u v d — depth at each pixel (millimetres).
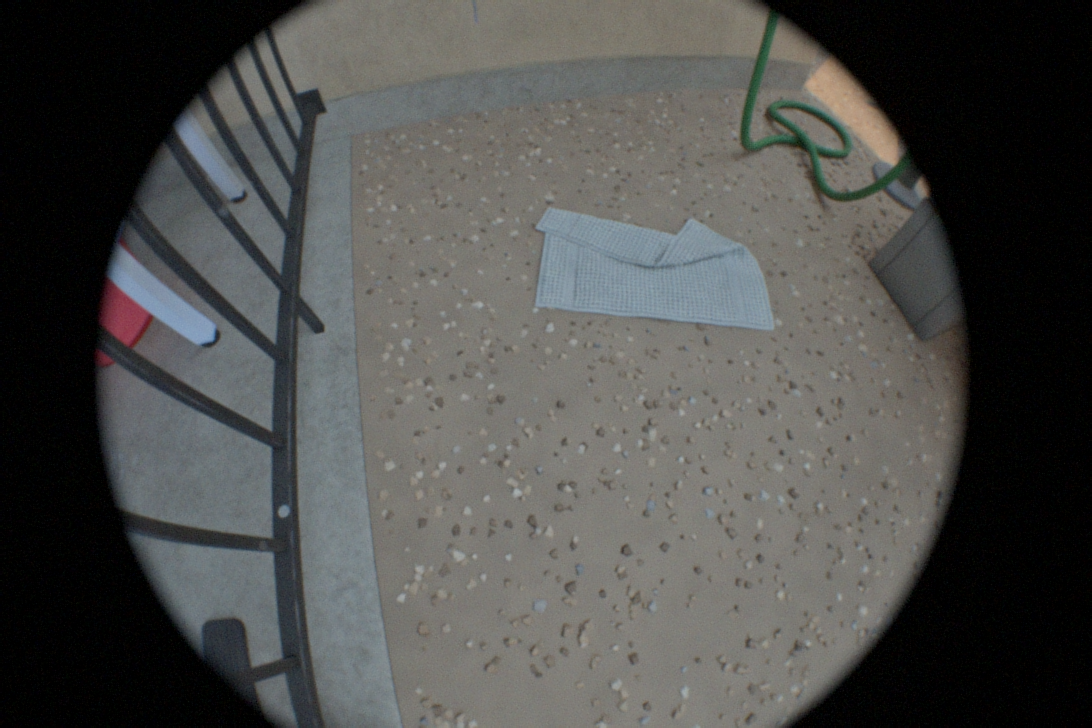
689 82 962
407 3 658
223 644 400
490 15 723
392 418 555
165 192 814
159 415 550
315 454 528
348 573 459
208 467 515
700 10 781
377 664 414
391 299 648
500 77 852
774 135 854
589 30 795
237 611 431
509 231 722
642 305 636
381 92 809
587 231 710
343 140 865
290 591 355
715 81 970
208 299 345
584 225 715
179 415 551
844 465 519
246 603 437
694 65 918
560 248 699
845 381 581
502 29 756
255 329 414
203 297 341
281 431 431
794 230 732
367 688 401
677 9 775
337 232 721
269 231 728
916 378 579
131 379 579
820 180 780
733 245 677
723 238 712
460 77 828
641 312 630
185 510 486
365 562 466
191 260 700
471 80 841
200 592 437
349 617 436
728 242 687
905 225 586
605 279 663
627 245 699
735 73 955
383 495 504
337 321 628
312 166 821
